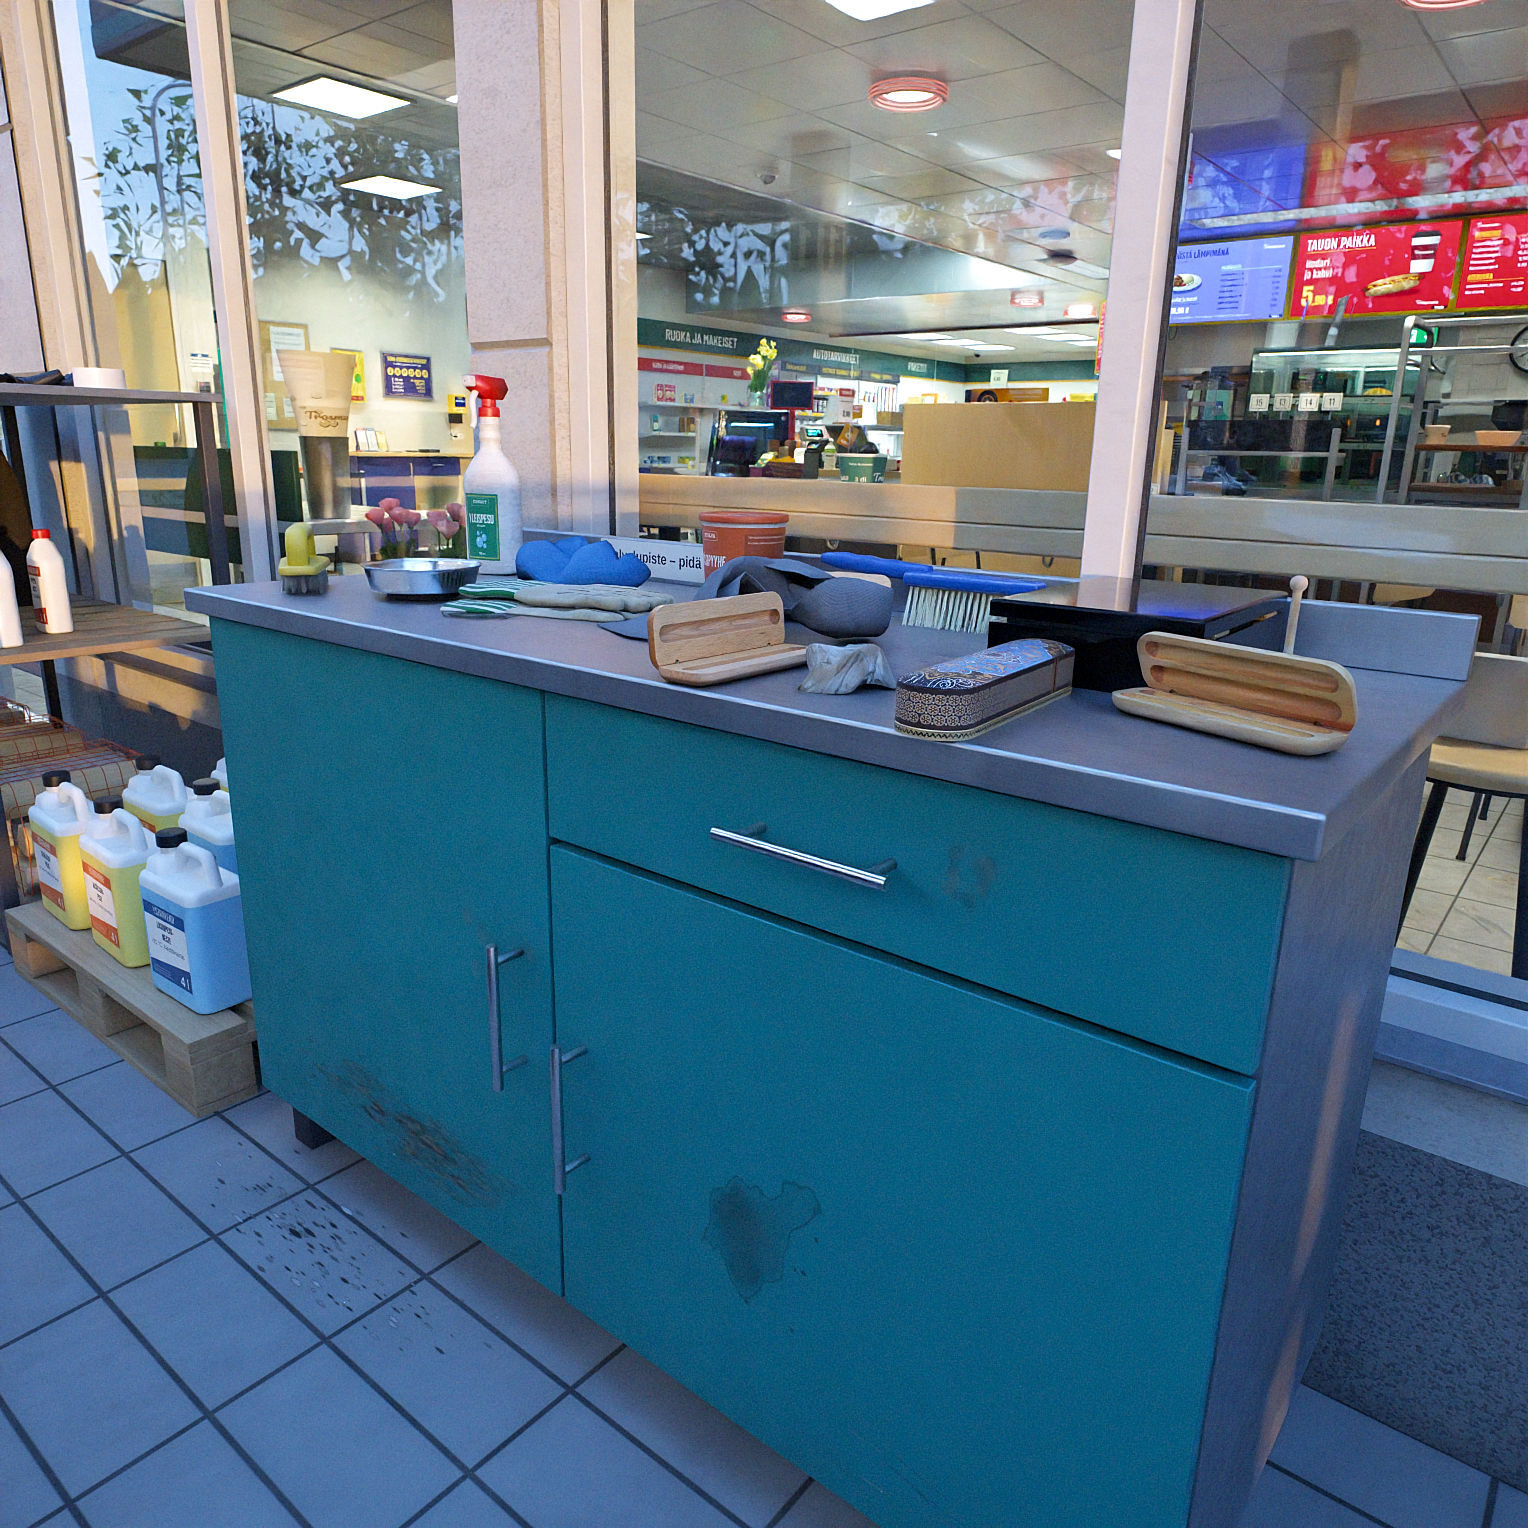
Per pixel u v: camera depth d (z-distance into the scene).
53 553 2.431
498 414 1.644
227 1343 1.327
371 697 1.266
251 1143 1.704
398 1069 1.397
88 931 2.108
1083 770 0.714
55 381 2.643
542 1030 1.183
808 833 0.895
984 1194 0.855
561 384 1.792
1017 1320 0.859
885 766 0.812
